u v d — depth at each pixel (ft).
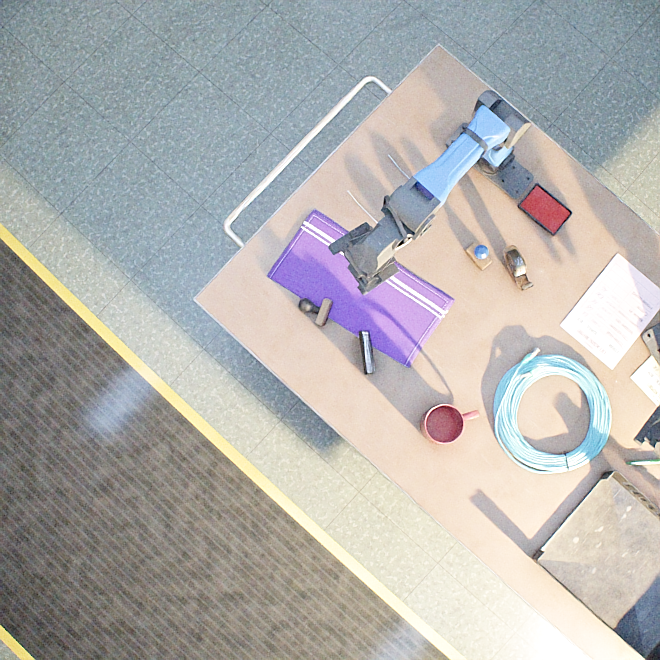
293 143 9.298
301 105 9.353
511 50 9.414
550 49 9.413
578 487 6.406
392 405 6.503
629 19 9.456
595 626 6.268
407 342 6.551
